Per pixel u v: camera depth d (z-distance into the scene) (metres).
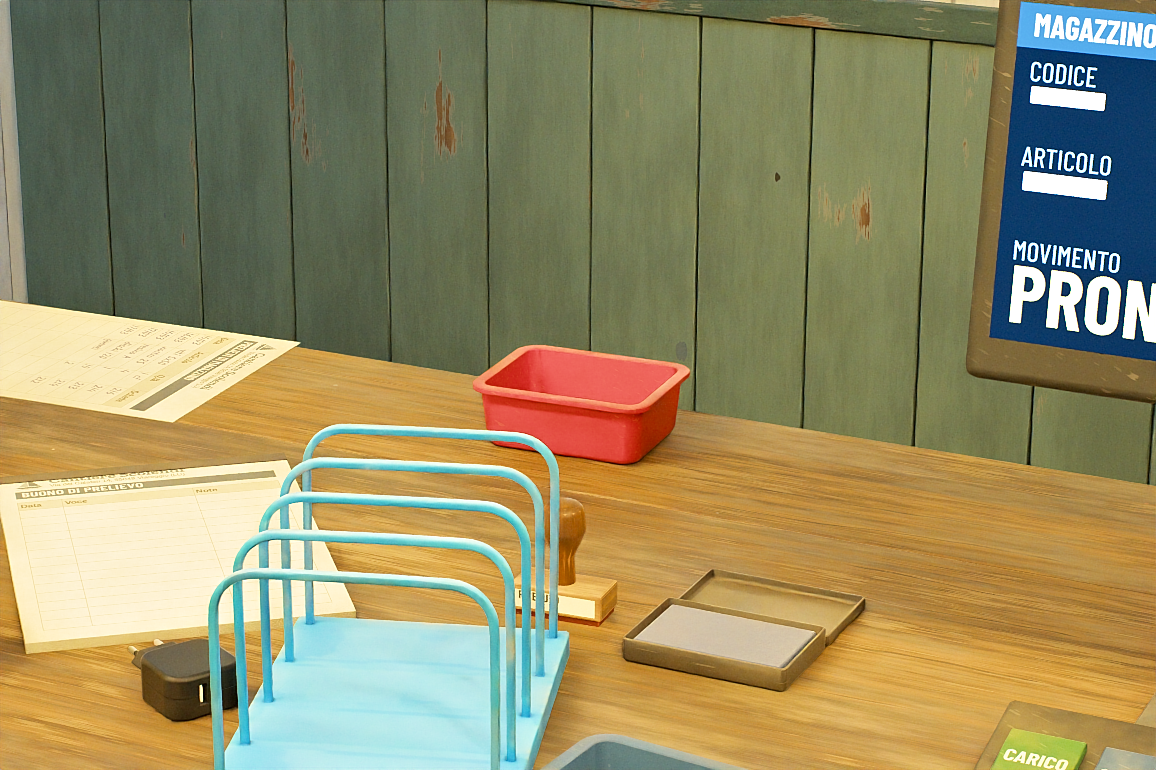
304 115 3.630
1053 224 1.620
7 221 3.900
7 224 3.902
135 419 2.227
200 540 1.978
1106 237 1.609
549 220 3.522
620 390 2.218
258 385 2.303
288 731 1.676
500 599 1.903
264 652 1.703
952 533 2.014
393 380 2.316
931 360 3.356
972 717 1.738
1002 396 3.331
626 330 3.521
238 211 3.717
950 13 3.213
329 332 3.711
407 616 1.876
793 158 3.356
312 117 3.625
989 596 1.910
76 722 1.727
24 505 2.038
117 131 3.762
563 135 3.478
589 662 1.810
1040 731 1.636
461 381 2.314
